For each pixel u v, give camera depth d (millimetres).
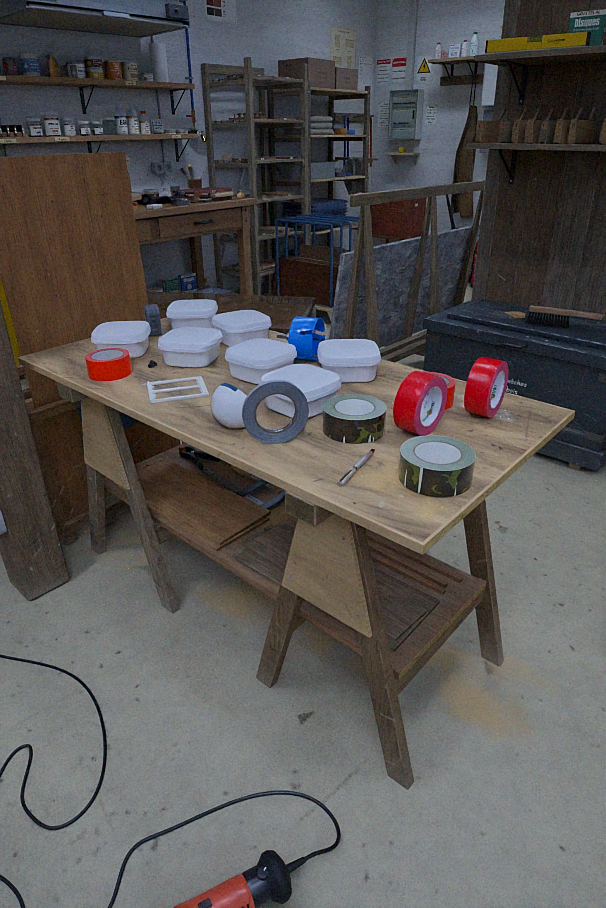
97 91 3594
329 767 1288
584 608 1711
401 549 1523
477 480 1009
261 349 1413
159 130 3822
